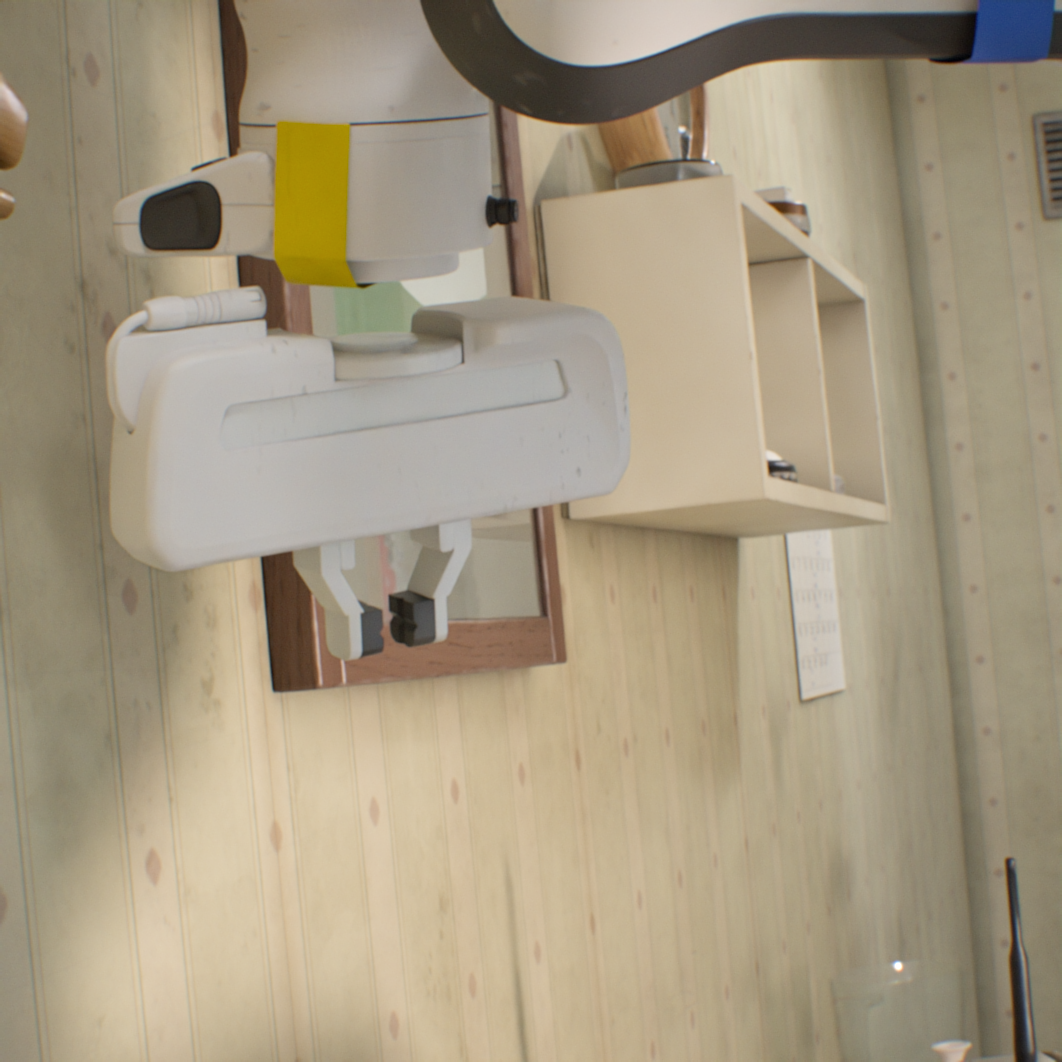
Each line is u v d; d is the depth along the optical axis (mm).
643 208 1587
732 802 2029
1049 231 3614
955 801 3565
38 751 876
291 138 795
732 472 1565
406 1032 1215
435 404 851
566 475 885
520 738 1460
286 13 790
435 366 830
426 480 851
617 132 1818
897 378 3395
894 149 3678
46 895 869
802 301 1848
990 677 3622
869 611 2899
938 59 730
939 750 3433
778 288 1854
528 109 721
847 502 1899
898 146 3687
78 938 889
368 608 863
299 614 1092
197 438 798
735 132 2372
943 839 3384
